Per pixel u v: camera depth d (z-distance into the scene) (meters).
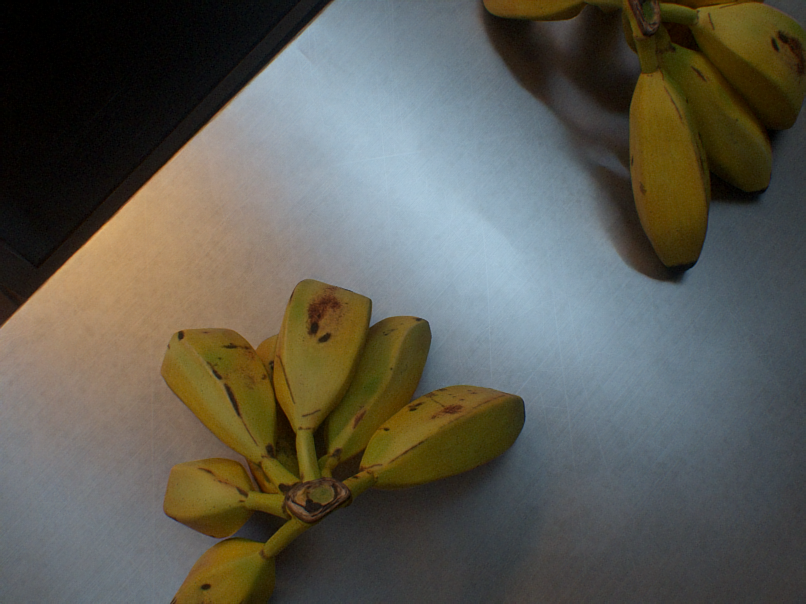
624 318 0.495
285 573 0.459
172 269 0.501
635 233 0.507
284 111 0.526
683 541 0.464
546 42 0.538
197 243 0.505
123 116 1.250
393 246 0.505
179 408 0.481
